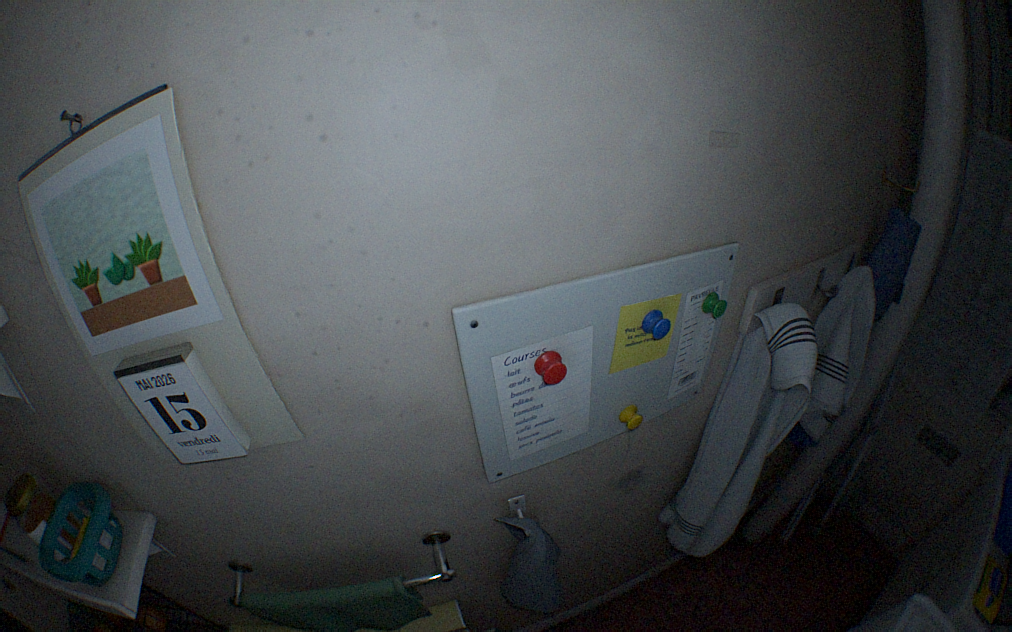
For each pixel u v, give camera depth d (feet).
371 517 1.035
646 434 1.389
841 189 1.259
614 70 0.673
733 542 3.617
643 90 0.716
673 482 1.845
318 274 0.650
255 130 0.489
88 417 0.495
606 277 0.882
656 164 0.817
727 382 1.454
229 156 0.487
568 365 0.968
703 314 1.111
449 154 0.645
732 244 1.028
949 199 1.172
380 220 0.653
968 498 1.307
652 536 2.355
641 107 0.734
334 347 0.729
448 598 1.637
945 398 2.020
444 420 0.937
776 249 1.190
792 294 1.308
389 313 0.744
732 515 1.515
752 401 1.369
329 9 0.442
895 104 1.265
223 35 0.382
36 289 0.327
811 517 3.512
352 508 0.983
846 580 2.390
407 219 0.672
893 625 0.641
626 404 1.171
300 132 0.525
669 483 1.824
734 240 1.056
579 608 2.978
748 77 0.794
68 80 0.229
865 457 2.940
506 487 1.197
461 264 0.756
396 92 0.558
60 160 0.278
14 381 0.301
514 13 0.555
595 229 0.837
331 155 0.565
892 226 1.492
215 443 0.636
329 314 0.694
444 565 1.084
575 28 0.604
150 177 0.412
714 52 0.725
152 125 0.375
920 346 2.435
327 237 0.627
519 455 1.081
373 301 0.719
